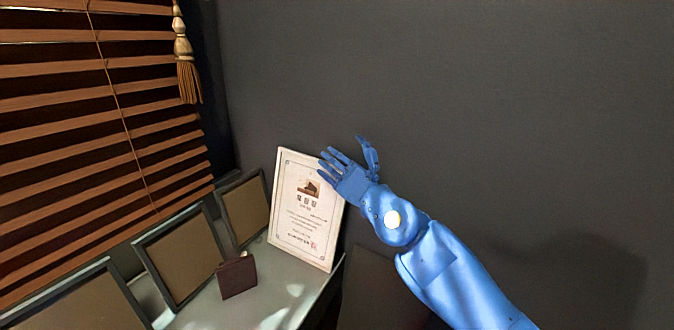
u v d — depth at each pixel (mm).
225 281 551
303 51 544
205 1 595
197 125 625
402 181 548
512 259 493
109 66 427
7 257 374
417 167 518
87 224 473
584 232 413
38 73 354
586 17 319
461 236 529
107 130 460
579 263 435
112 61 432
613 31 312
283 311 565
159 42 504
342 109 552
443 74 428
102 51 423
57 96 382
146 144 526
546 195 421
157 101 520
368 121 532
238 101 708
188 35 583
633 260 393
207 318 537
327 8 482
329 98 558
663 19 287
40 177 393
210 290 594
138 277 593
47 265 427
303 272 661
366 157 492
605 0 305
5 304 381
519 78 379
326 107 571
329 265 655
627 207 372
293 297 597
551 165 401
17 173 374
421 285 337
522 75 375
